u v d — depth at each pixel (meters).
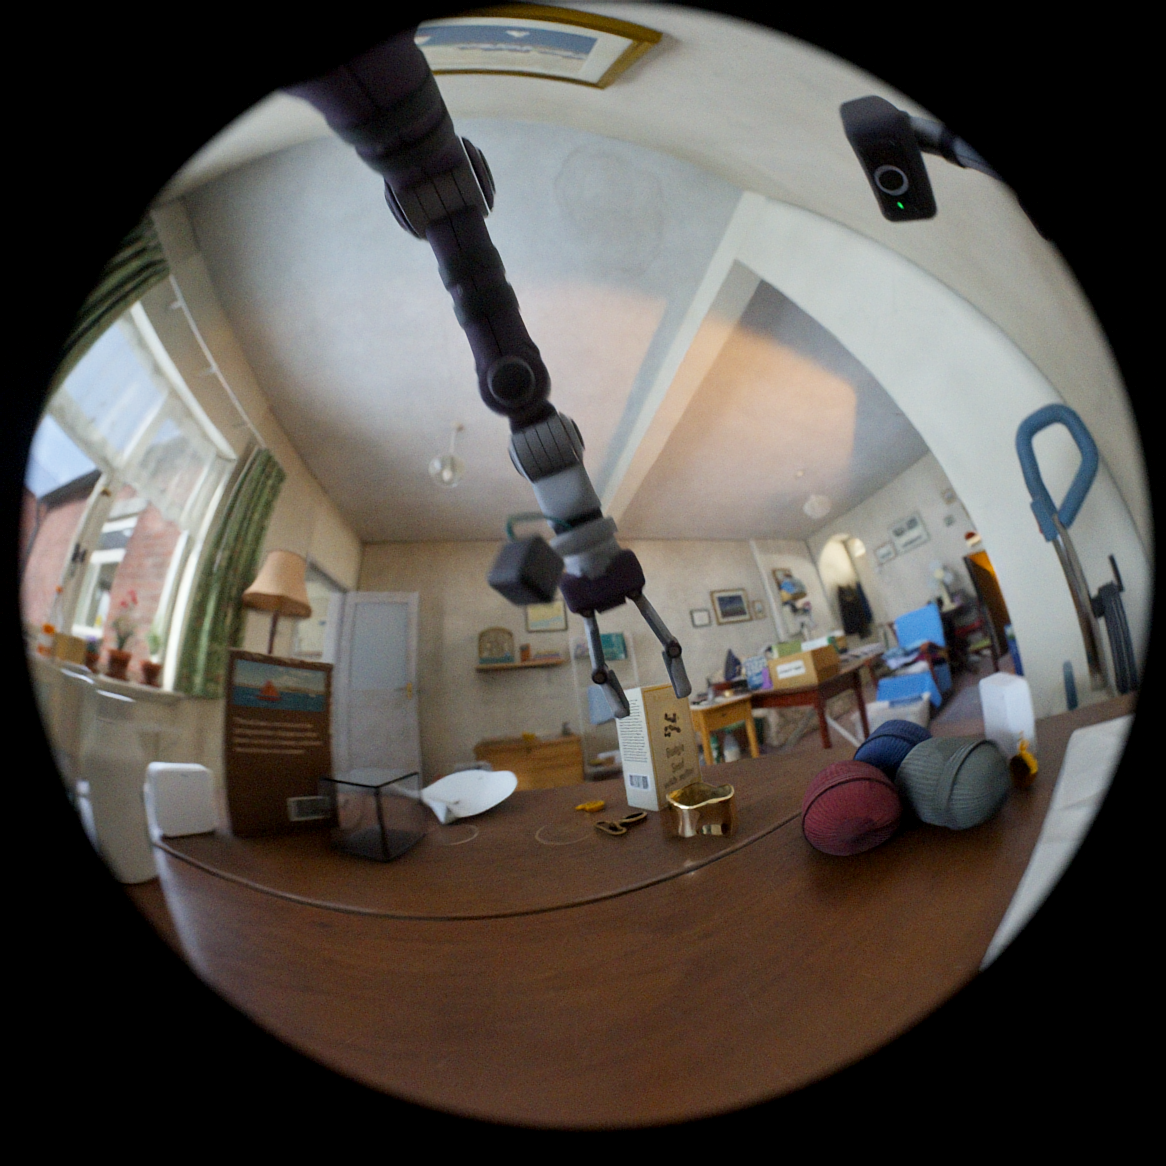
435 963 0.075
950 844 0.066
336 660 2.423
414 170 0.063
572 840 0.242
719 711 1.332
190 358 0.602
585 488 0.188
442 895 0.142
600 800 0.334
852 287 0.538
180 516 0.751
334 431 1.734
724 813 0.202
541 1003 0.057
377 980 0.051
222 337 0.759
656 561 3.936
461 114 0.359
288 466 1.668
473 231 0.110
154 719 0.479
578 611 0.200
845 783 0.136
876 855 0.098
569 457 0.190
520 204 0.821
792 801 0.221
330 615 2.585
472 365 1.581
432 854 0.205
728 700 1.373
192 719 0.706
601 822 0.269
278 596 1.182
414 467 2.269
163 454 0.618
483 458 2.334
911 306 0.397
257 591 1.006
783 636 3.836
